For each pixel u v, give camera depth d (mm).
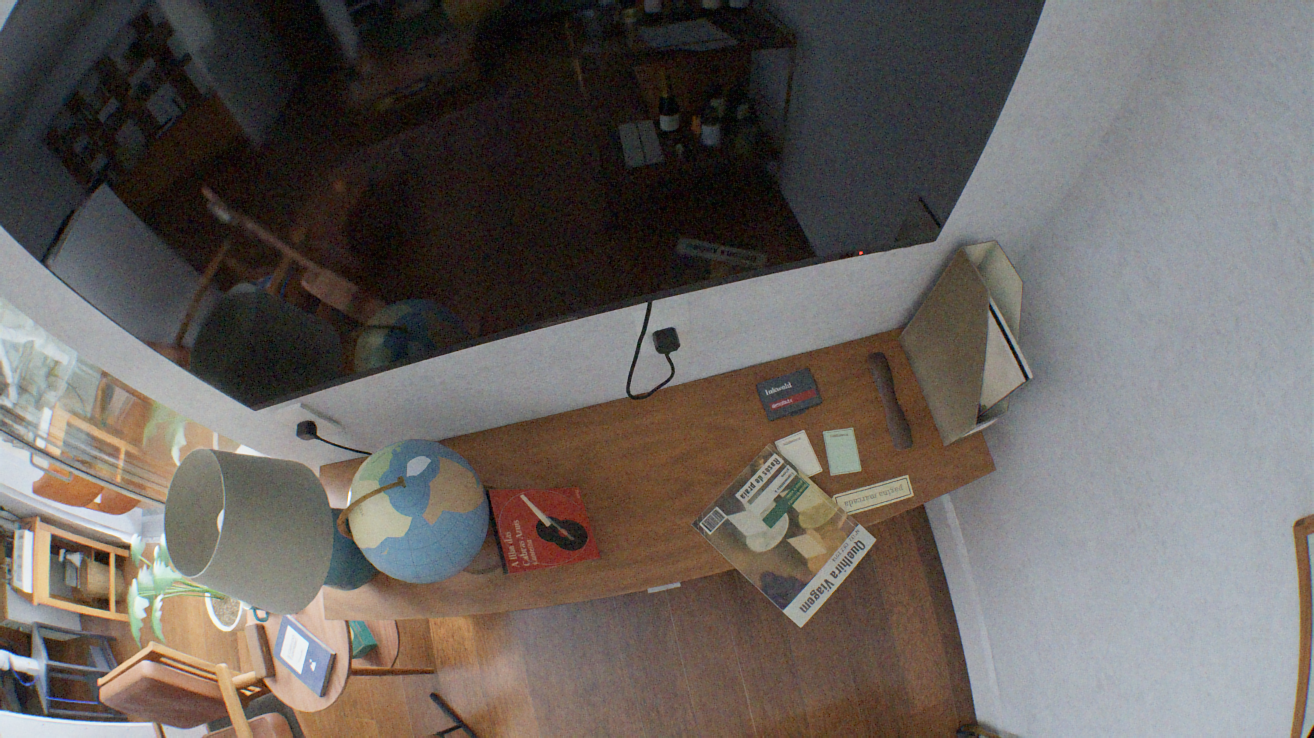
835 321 805
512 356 677
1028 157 470
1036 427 770
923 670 1068
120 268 228
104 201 172
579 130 294
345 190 278
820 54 263
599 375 793
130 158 164
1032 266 702
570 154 311
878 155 360
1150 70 276
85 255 193
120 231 202
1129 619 448
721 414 857
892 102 306
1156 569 404
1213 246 272
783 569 712
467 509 572
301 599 504
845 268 653
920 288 761
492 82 244
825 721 1051
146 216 208
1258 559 174
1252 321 219
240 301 329
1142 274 429
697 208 388
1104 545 554
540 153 304
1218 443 294
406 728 1125
